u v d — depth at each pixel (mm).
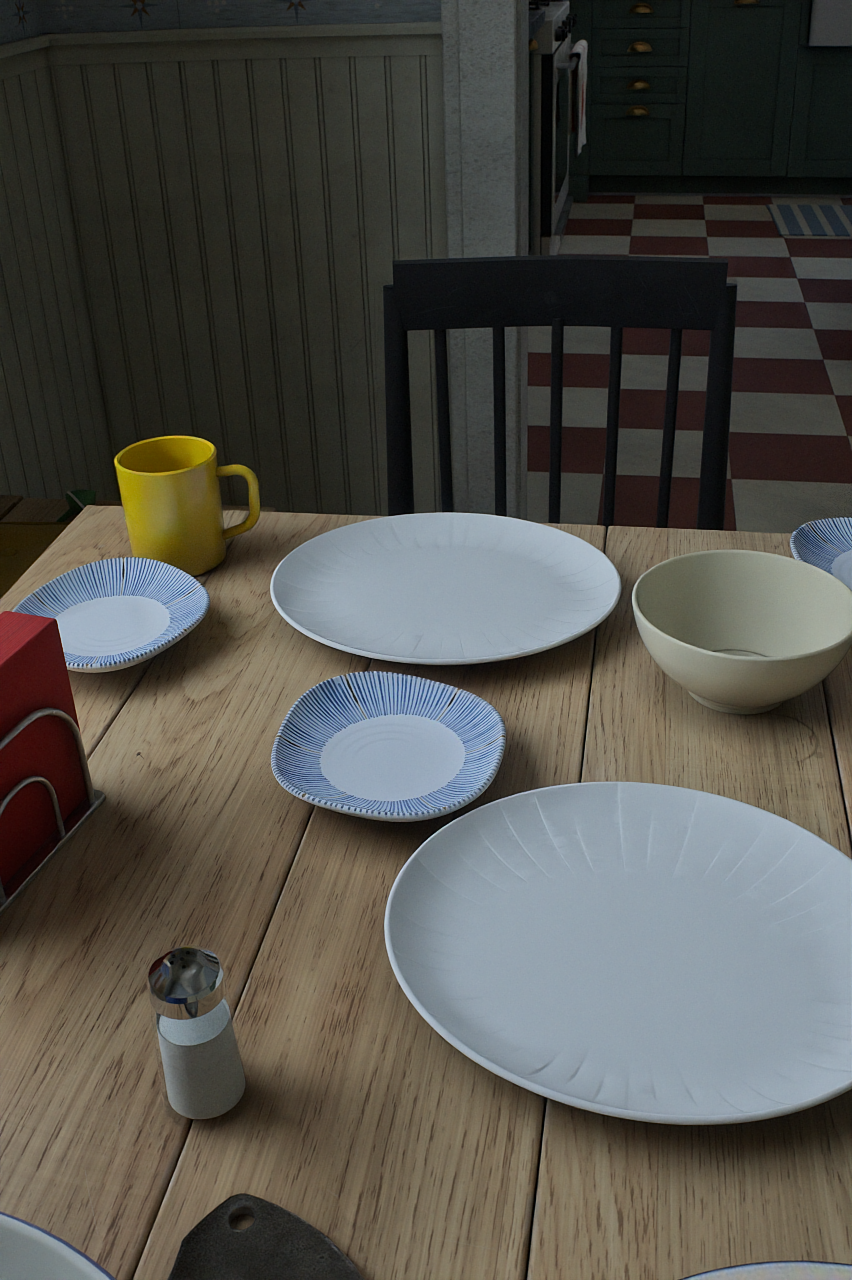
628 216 5436
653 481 3024
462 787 758
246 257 2188
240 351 2279
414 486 2359
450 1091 589
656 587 888
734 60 5395
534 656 919
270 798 786
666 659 816
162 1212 538
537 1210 534
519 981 636
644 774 794
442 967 645
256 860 736
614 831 731
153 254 2212
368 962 663
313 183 2104
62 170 2151
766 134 5526
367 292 2186
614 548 1063
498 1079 594
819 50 5312
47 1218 537
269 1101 588
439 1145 564
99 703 885
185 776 808
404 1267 513
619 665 905
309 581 1006
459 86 1974
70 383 2237
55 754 746
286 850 743
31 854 737
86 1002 644
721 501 1486
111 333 2302
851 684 873
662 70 5457
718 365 1423
